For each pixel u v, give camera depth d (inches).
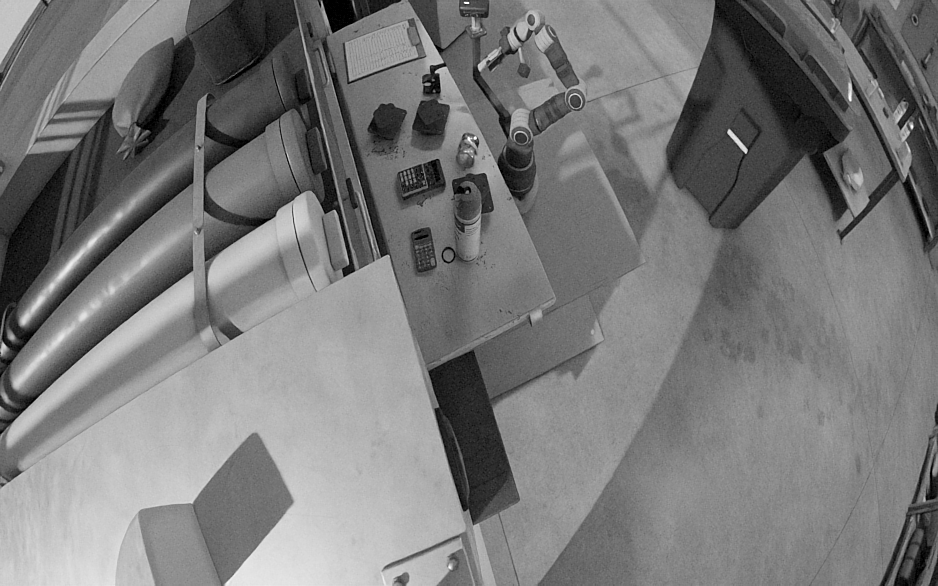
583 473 56.34
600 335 61.72
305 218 18.83
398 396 14.89
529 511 56.63
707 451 51.18
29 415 20.94
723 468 49.26
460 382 43.33
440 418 18.00
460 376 43.53
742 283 57.29
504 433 61.23
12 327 25.91
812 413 44.35
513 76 83.25
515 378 62.97
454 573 12.32
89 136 43.18
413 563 12.71
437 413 18.46
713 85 45.18
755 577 40.51
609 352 60.99
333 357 15.92
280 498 14.58
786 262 54.94
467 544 12.75
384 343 15.64
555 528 54.83
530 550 54.70
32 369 23.21
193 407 16.64
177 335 19.56
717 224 60.45
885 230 42.32
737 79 38.74
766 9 26.51
